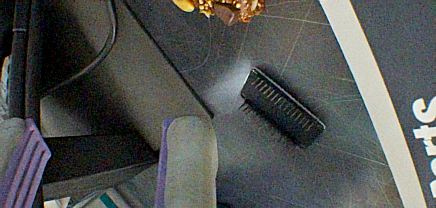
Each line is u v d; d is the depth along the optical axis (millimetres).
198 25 215
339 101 180
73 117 440
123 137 327
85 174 301
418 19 127
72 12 299
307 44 174
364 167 191
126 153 324
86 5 278
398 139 159
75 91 389
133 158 325
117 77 307
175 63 249
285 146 224
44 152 105
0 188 83
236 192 291
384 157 179
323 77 178
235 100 230
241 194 287
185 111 268
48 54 387
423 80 137
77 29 309
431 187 159
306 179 228
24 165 93
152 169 372
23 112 239
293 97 198
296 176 232
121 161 319
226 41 207
